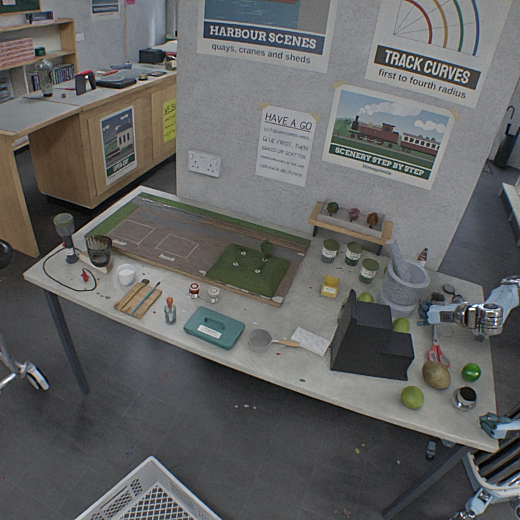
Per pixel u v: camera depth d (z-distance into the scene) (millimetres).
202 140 1574
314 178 1492
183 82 1454
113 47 4907
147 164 3454
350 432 1753
